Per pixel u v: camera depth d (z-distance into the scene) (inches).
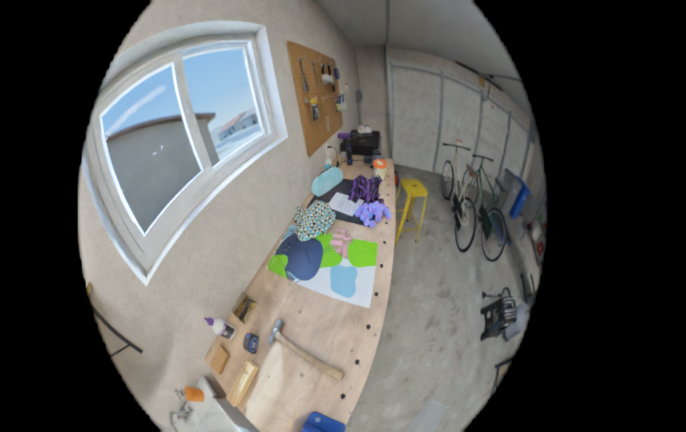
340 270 22.55
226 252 18.91
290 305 19.84
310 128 34.45
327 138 45.00
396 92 78.75
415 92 69.18
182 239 12.02
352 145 54.98
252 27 13.00
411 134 90.83
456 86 40.99
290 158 30.65
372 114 101.62
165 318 7.95
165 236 11.34
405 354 27.54
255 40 16.55
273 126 28.29
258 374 12.07
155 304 6.97
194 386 7.93
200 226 14.53
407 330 33.31
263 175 24.31
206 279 15.47
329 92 41.36
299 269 24.31
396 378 22.77
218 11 5.70
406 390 17.77
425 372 18.84
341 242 25.67
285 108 25.90
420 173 96.81
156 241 9.87
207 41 8.90
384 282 18.97
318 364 12.39
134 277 4.66
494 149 33.96
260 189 24.20
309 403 8.99
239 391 8.88
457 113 52.57
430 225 60.59
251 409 7.66
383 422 12.11
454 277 36.43
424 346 25.94
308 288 21.46
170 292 9.64
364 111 103.76
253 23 11.93
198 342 12.32
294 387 10.82
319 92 35.38
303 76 26.13
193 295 13.12
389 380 23.30
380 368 27.68
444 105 58.02
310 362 12.74
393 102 84.20
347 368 11.84
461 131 56.69
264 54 18.39
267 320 18.37
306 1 18.82
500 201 34.43
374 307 16.82
